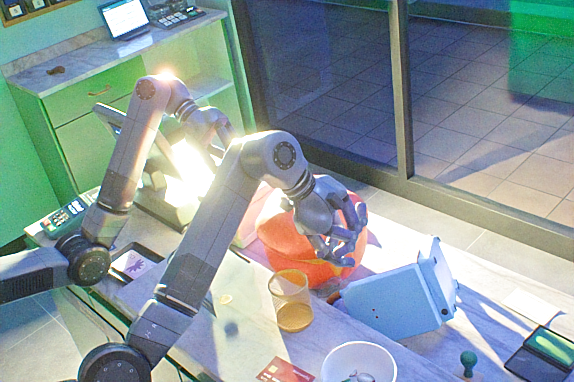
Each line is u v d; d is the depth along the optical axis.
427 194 2.933
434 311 1.142
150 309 0.949
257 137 1.014
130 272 1.506
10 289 1.283
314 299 1.147
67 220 1.700
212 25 3.319
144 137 1.370
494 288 1.294
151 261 1.530
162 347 0.945
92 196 1.758
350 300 1.182
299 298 1.047
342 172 3.315
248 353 1.061
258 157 0.986
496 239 2.712
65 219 1.706
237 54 3.430
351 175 3.273
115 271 1.525
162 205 1.645
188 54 3.531
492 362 1.140
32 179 3.106
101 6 2.961
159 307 0.952
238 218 1.042
